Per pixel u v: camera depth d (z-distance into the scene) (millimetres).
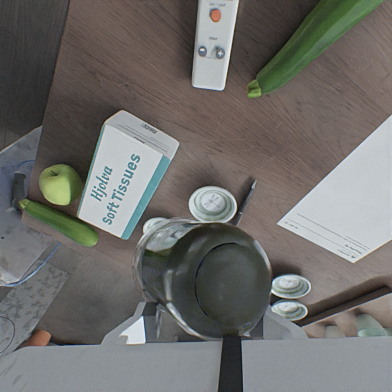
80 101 403
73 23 336
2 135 1370
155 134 391
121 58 353
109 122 349
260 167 422
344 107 344
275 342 109
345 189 421
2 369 102
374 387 85
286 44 293
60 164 465
